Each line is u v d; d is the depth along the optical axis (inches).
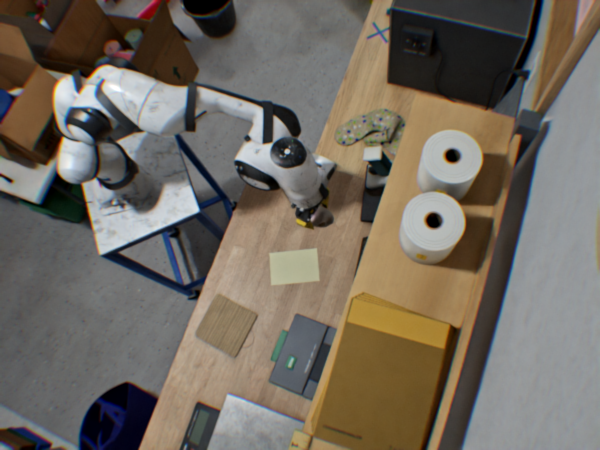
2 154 71.01
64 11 93.06
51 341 99.54
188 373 57.87
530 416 20.60
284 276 59.82
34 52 103.37
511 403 23.99
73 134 40.18
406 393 31.10
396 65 67.53
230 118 109.51
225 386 56.81
